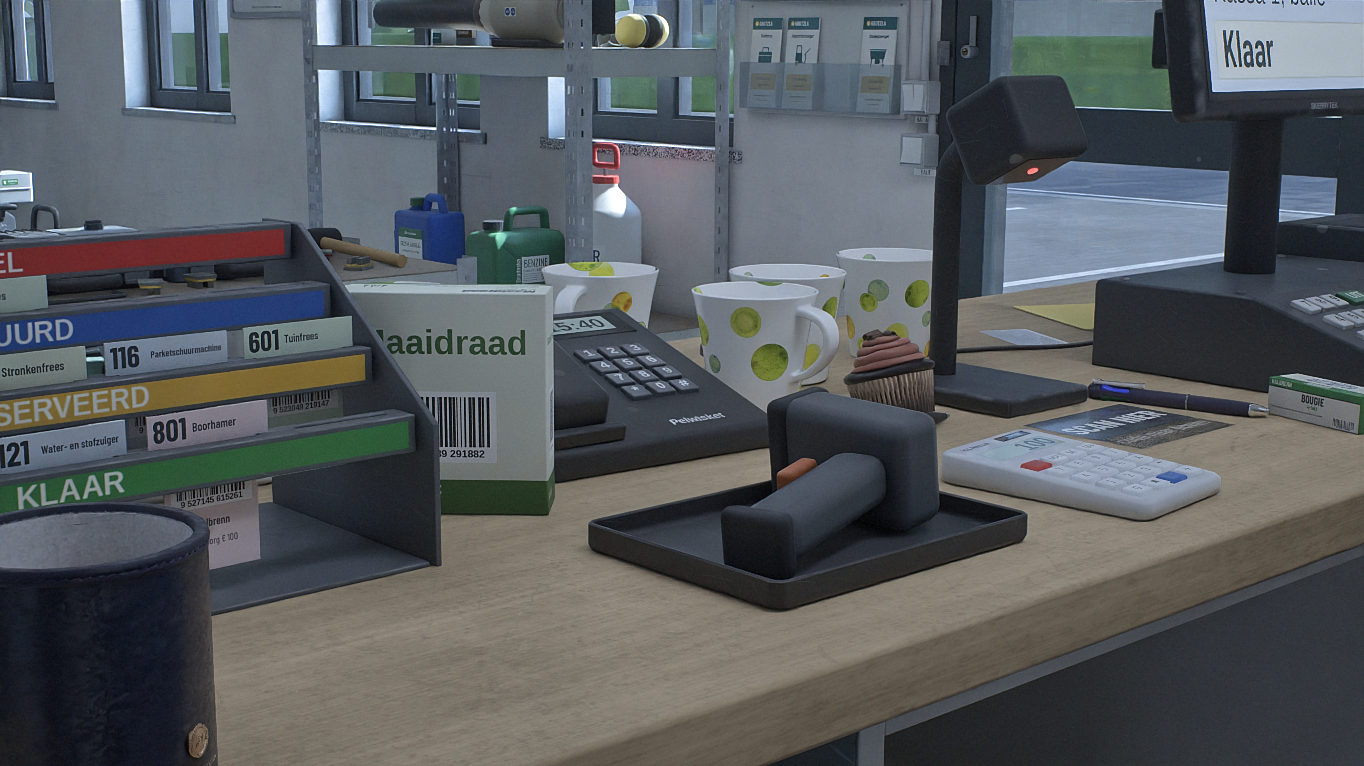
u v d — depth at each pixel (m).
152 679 0.611
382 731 0.718
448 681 0.774
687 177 4.576
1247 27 1.432
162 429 0.851
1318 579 1.303
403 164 5.524
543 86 4.966
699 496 1.026
